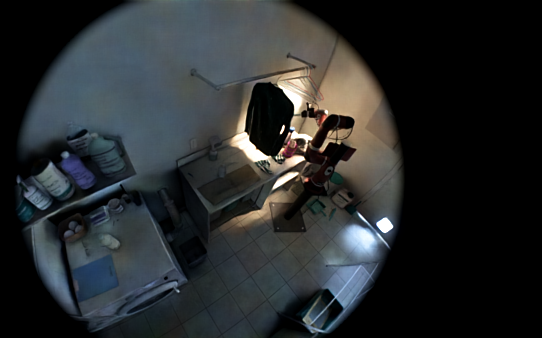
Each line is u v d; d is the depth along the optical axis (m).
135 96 1.043
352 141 2.068
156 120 1.247
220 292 1.817
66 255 1.146
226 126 1.714
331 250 2.073
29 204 0.761
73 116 0.909
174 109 1.265
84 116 0.947
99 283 1.014
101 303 0.945
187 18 0.870
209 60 1.134
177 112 1.298
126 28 0.756
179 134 1.458
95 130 1.044
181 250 1.946
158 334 1.552
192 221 2.329
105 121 1.043
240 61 1.266
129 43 0.817
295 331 1.297
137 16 0.739
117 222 1.283
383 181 1.870
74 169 0.791
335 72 1.867
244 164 1.750
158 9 0.763
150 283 1.065
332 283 1.828
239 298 1.779
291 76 1.702
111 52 0.801
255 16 1.048
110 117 1.044
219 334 1.567
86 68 0.786
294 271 1.938
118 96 0.984
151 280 1.048
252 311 1.697
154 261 1.120
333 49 1.730
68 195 0.856
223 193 1.486
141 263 1.109
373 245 2.071
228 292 1.817
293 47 1.426
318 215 2.383
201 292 1.816
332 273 1.899
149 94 1.084
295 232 2.236
